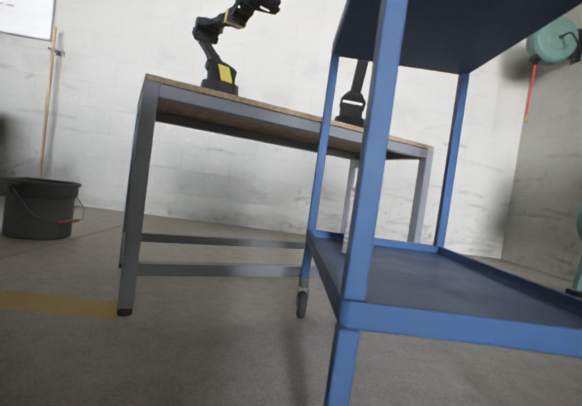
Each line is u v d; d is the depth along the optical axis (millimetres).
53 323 758
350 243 376
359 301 374
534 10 660
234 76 1135
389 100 365
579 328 384
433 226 2990
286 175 2878
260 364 706
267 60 2823
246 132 1396
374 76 367
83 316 811
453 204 2994
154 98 825
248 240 1444
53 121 2725
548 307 547
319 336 884
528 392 741
